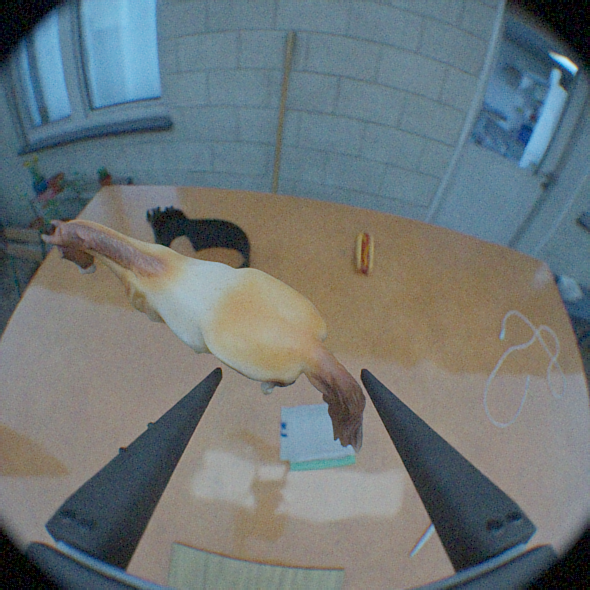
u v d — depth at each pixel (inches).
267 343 4.80
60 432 16.20
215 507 15.42
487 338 25.22
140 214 32.24
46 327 21.68
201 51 34.53
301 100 41.94
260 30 31.26
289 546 14.07
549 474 15.67
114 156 53.80
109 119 48.26
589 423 18.22
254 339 4.76
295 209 34.14
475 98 33.51
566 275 58.27
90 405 18.30
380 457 18.43
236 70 37.89
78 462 15.17
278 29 30.98
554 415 19.63
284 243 30.47
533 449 17.71
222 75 38.74
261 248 29.79
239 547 13.71
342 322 25.26
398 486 16.99
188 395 4.59
